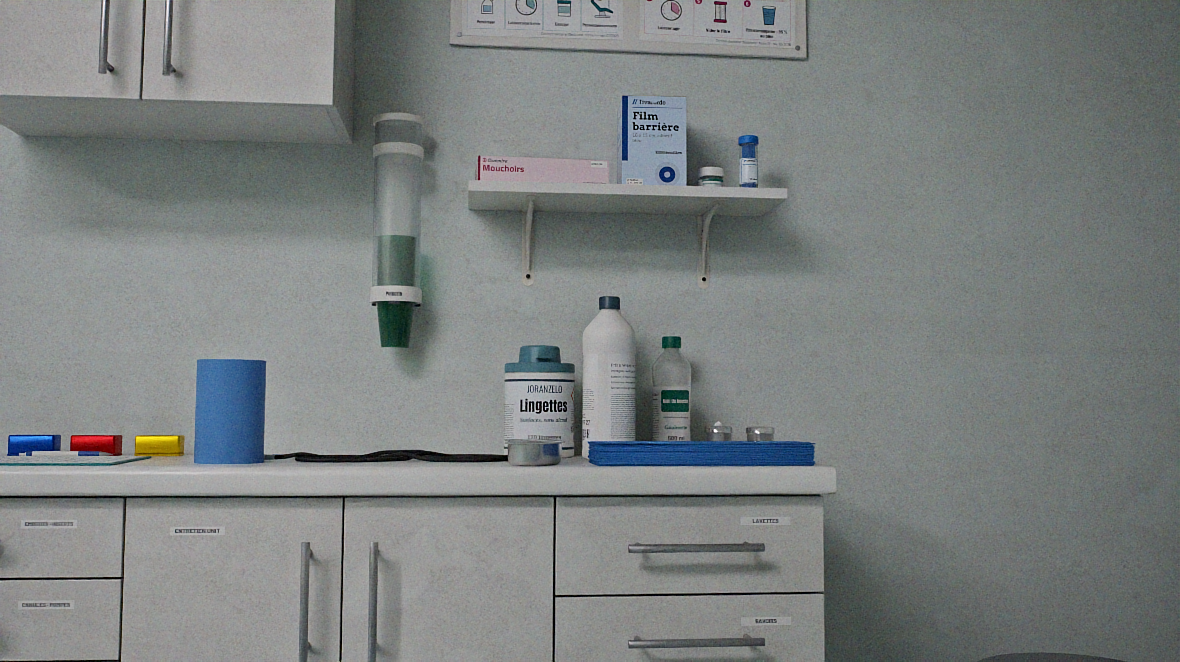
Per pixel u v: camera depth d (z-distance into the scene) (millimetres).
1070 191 2163
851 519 2069
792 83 2120
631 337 1798
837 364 2088
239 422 1632
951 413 2104
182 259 1977
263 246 1994
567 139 2066
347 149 2022
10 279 1944
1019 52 2174
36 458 1669
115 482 1531
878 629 2059
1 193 1953
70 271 1955
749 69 2113
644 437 2040
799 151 2112
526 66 2069
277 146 2010
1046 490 2113
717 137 2097
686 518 1635
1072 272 2151
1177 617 2121
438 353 2012
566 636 1604
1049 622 2094
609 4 2080
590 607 1611
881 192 2123
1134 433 2140
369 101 2033
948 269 2125
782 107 2115
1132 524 2126
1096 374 2141
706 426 1983
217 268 1982
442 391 2008
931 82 2150
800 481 1632
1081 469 2123
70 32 1702
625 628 1614
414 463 1677
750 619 1633
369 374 1997
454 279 2025
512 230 2043
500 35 2054
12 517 1537
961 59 2160
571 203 1971
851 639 2052
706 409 2056
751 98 2109
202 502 1565
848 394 2086
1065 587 2102
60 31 1701
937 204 2133
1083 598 2105
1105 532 2119
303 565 1533
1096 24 2195
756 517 1645
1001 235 2141
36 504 1542
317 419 1981
